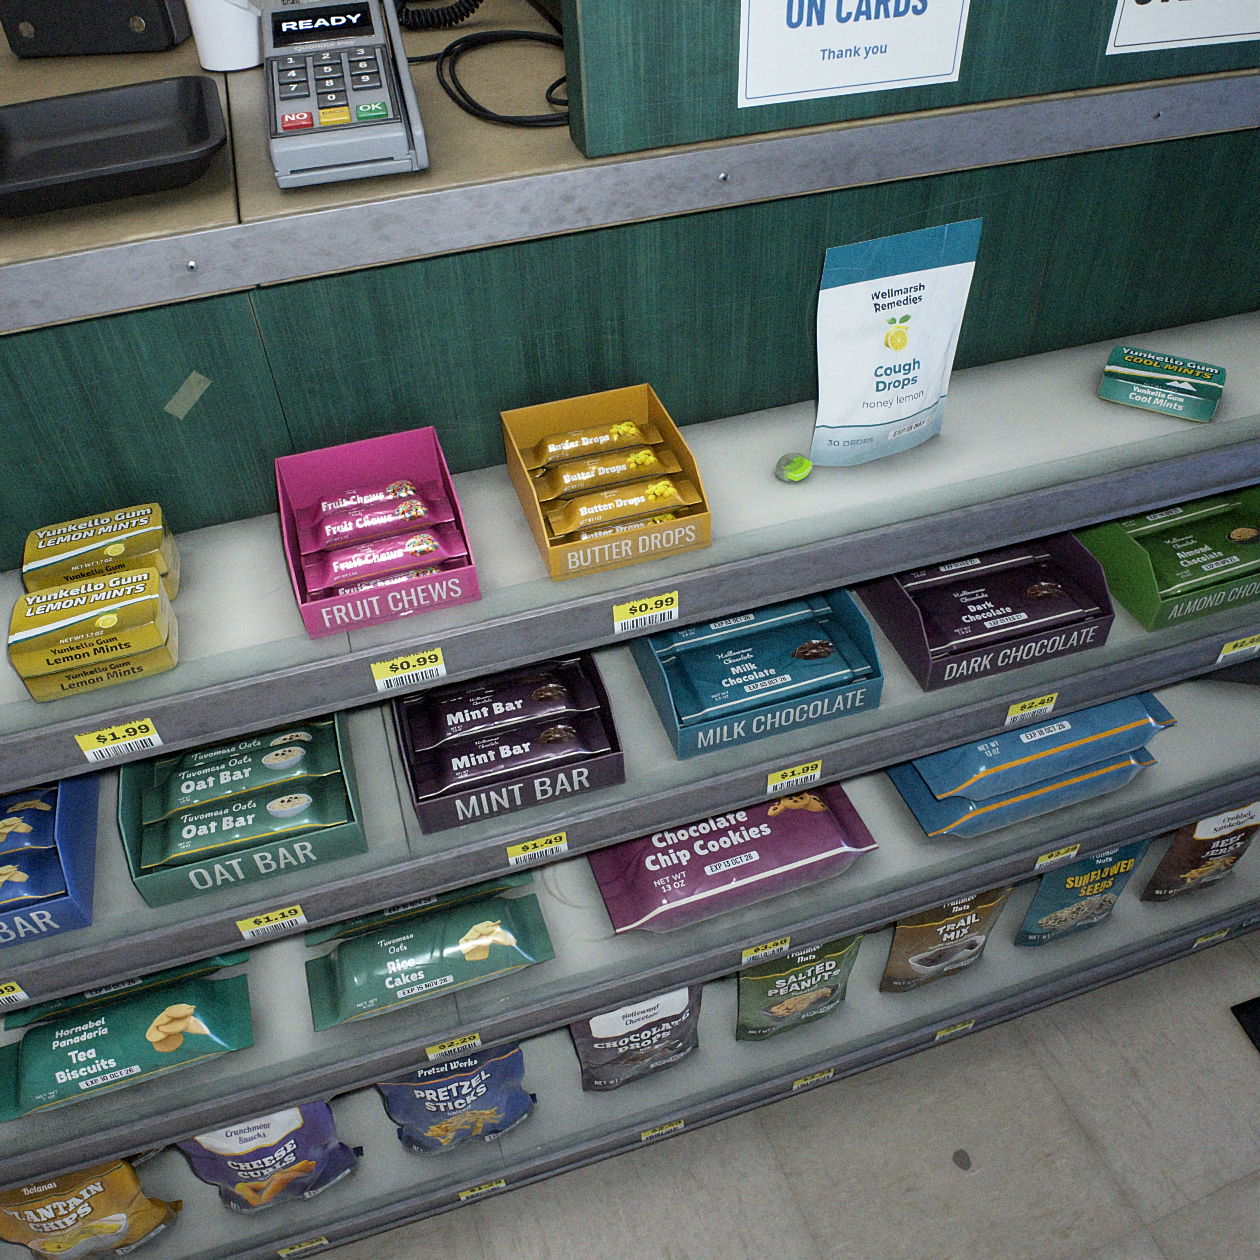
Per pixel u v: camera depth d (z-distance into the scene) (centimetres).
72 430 65.4
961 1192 105.0
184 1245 92.9
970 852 93.3
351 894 72.8
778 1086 101.9
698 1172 107.5
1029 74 63.8
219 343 64.7
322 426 70.5
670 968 86.3
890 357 69.9
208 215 56.0
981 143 65.4
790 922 89.1
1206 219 81.3
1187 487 76.2
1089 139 67.5
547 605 65.6
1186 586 84.8
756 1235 103.0
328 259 58.2
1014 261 78.6
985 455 75.3
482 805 73.9
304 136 56.3
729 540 69.5
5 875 67.9
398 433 70.9
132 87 65.2
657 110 58.7
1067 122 66.2
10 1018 82.1
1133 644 85.1
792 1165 107.6
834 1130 110.0
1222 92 68.1
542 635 66.5
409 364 69.5
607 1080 100.5
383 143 56.9
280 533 71.8
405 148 57.4
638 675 84.6
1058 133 66.5
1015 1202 104.1
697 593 68.2
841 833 89.8
